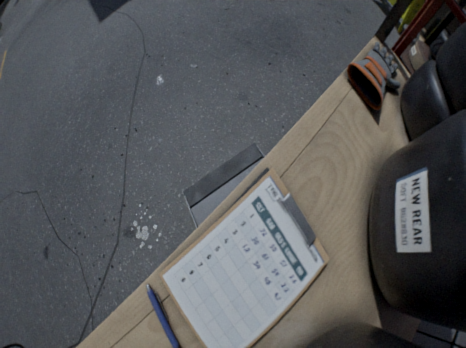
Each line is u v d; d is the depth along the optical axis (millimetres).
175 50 575
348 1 748
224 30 603
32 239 403
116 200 449
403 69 357
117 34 612
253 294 212
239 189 259
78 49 605
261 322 203
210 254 223
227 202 255
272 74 554
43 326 333
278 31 612
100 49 593
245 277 217
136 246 424
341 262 235
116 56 577
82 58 587
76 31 648
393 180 197
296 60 576
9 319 305
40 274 378
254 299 211
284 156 273
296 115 519
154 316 215
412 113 263
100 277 398
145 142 490
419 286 123
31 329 319
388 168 221
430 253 111
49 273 383
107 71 559
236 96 529
